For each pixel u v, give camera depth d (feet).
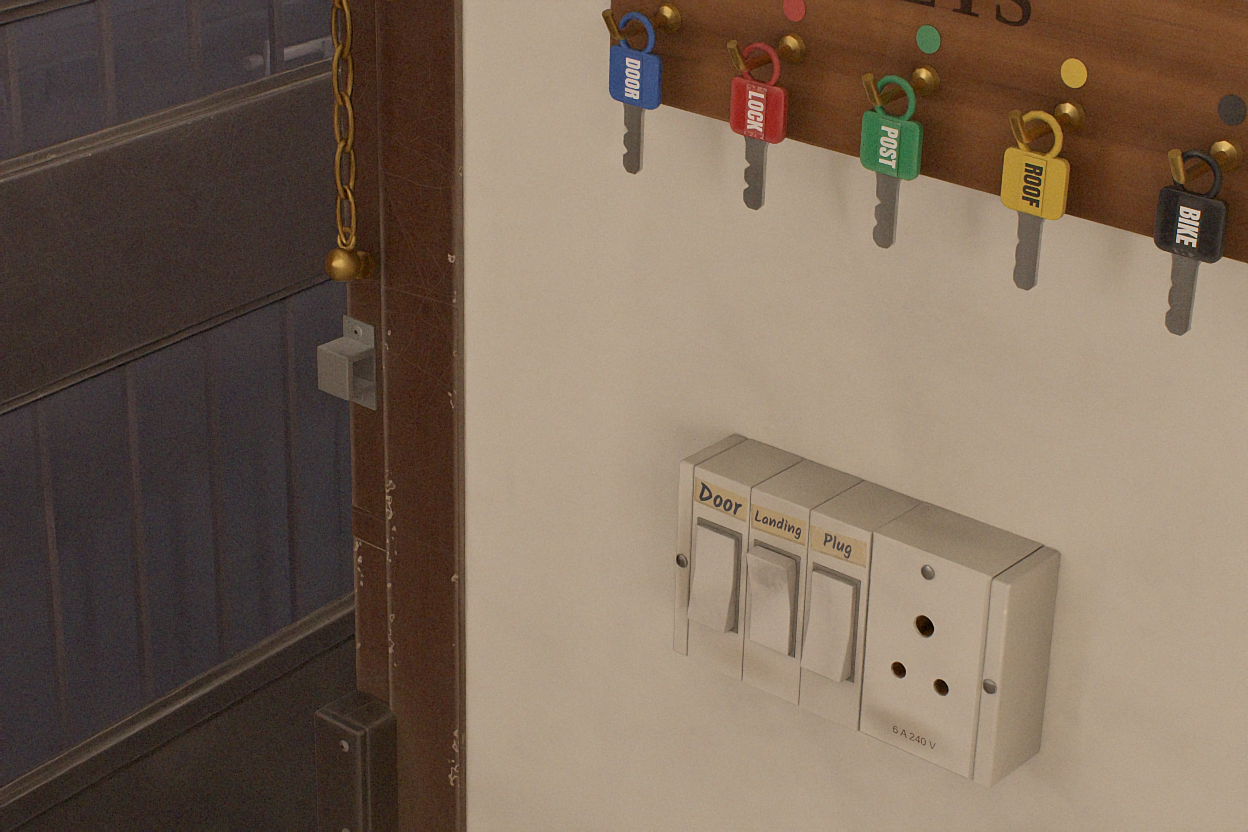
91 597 7.597
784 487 3.112
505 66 3.333
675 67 3.076
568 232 3.350
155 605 7.844
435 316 3.558
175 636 7.960
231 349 7.818
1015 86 2.760
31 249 6.971
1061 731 3.054
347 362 3.648
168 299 7.471
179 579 7.904
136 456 7.594
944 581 2.949
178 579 7.900
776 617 3.135
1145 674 2.945
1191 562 2.854
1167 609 2.895
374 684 3.938
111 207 7.179
